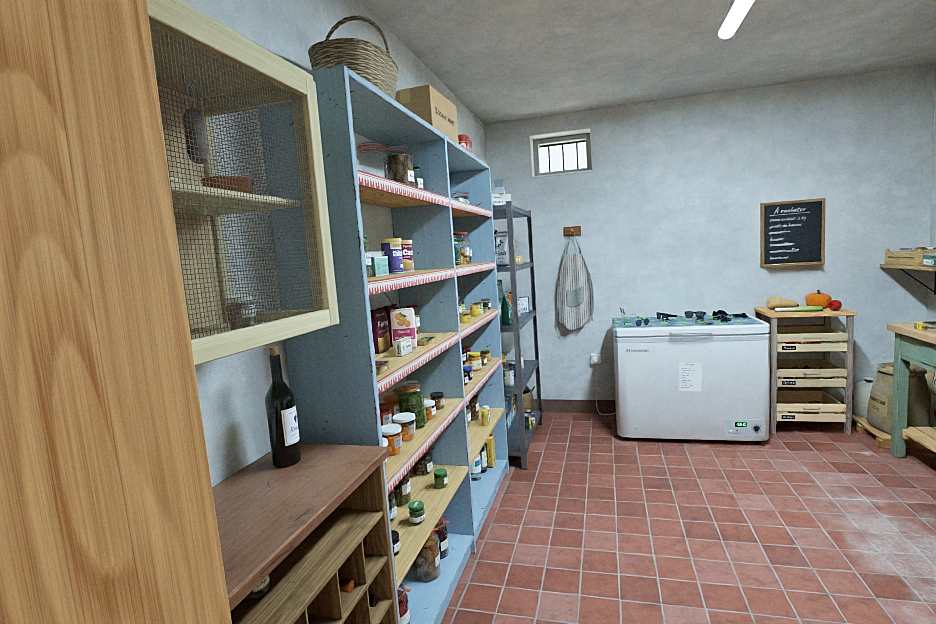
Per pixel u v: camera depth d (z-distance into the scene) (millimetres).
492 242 3091
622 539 2455
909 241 3581
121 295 262
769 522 2502
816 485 2833
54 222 230
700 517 2597
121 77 265
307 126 1099
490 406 3239
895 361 3062
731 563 2212
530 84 3323
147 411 274
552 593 2102
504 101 3661
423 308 2319
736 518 2562
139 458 268
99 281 250
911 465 2980
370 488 1387
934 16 2625
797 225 3739
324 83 1355
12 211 214
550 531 2571
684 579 2129
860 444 3328
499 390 3208
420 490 2151
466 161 2749
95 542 243
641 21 2482
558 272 4276
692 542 2388
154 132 285
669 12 2402
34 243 222
